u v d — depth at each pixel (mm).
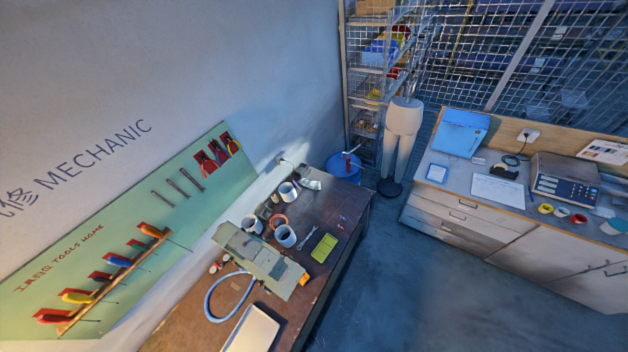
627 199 1219
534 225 1280
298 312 1114
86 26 608
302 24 1344
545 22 5261
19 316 681
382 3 1536
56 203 677
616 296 1323
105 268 845
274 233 1444
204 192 1124
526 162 1496
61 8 562
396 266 1962
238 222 1466
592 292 1408
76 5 581
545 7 1014
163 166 902
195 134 991
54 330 772
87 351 909
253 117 1259
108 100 699
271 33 1164
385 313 1734
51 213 675
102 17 628
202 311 1180
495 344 1524
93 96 667
